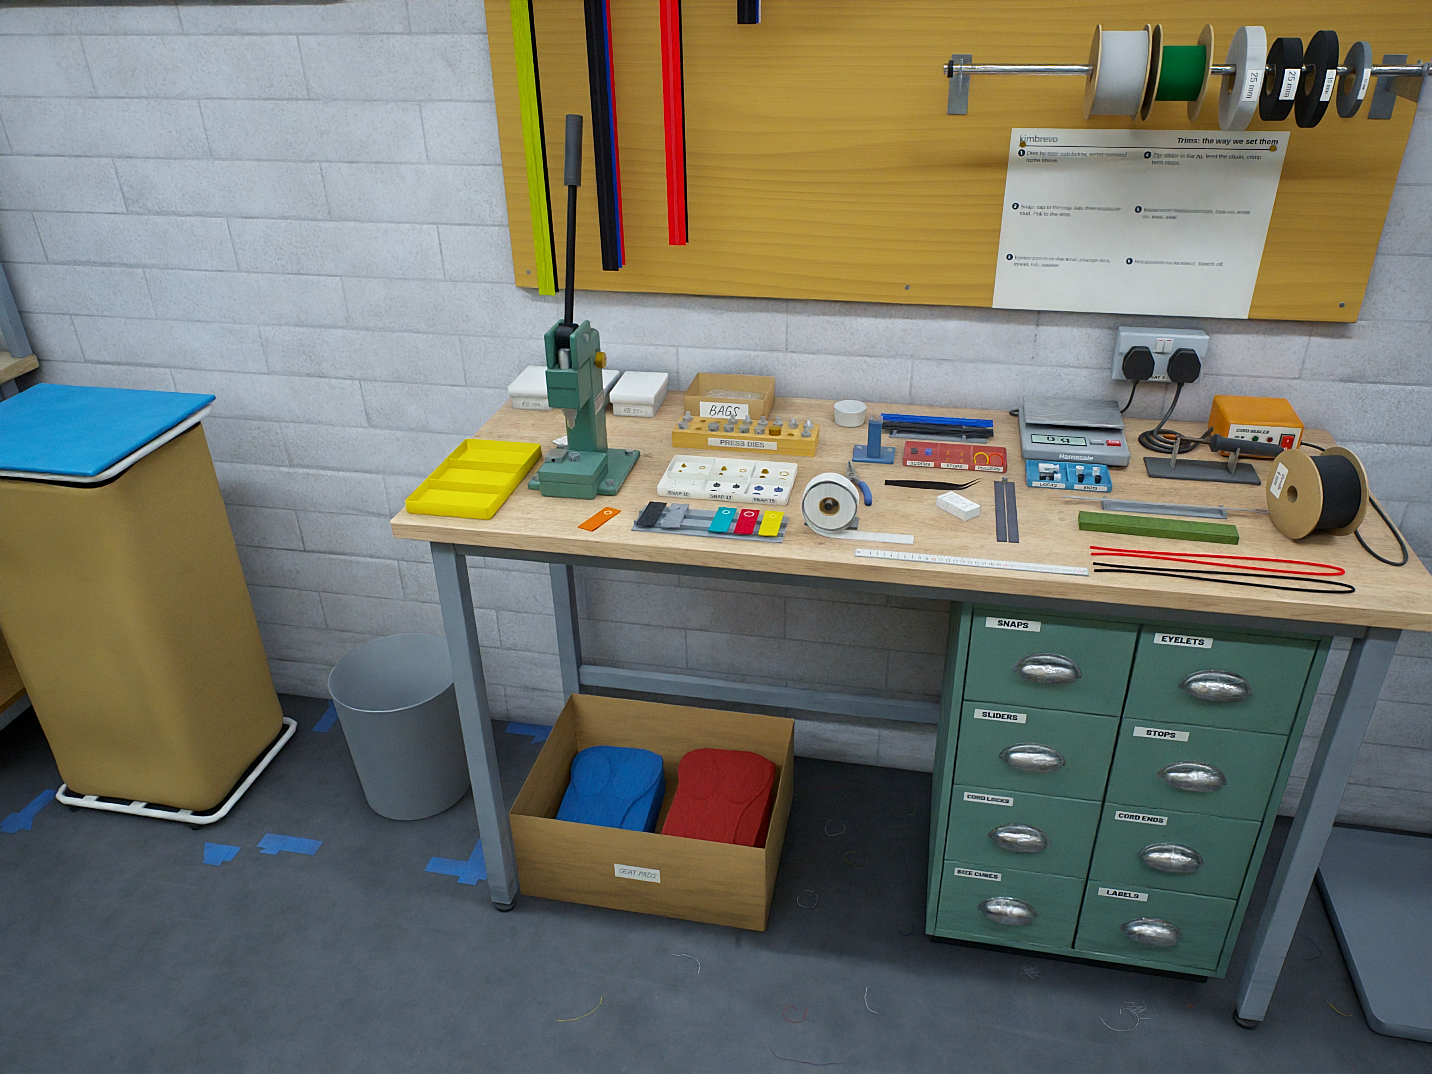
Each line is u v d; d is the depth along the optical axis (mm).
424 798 2328
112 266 2241
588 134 1888
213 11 1937
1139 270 1811
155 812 2348
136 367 2354
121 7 1967
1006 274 1859
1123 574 1488
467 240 2052
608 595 2393
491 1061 1846
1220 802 1713
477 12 1846
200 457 2209
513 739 2584
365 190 2045
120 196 2157
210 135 2055
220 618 2324
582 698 2380
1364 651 1481
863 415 1941
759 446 1847
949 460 1808
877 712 2309
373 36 1902
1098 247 1807
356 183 2042
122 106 2062
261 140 2038
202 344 2288
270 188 2082
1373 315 1793
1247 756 1661
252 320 2235
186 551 2201
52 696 2257
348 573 2515
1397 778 2212
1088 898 1867
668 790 2416
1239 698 1589
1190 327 1860
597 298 2056
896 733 2420
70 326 2335
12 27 2029
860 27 1718
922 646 2291
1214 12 1612
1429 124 1644
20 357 2347
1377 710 2147
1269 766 1662
